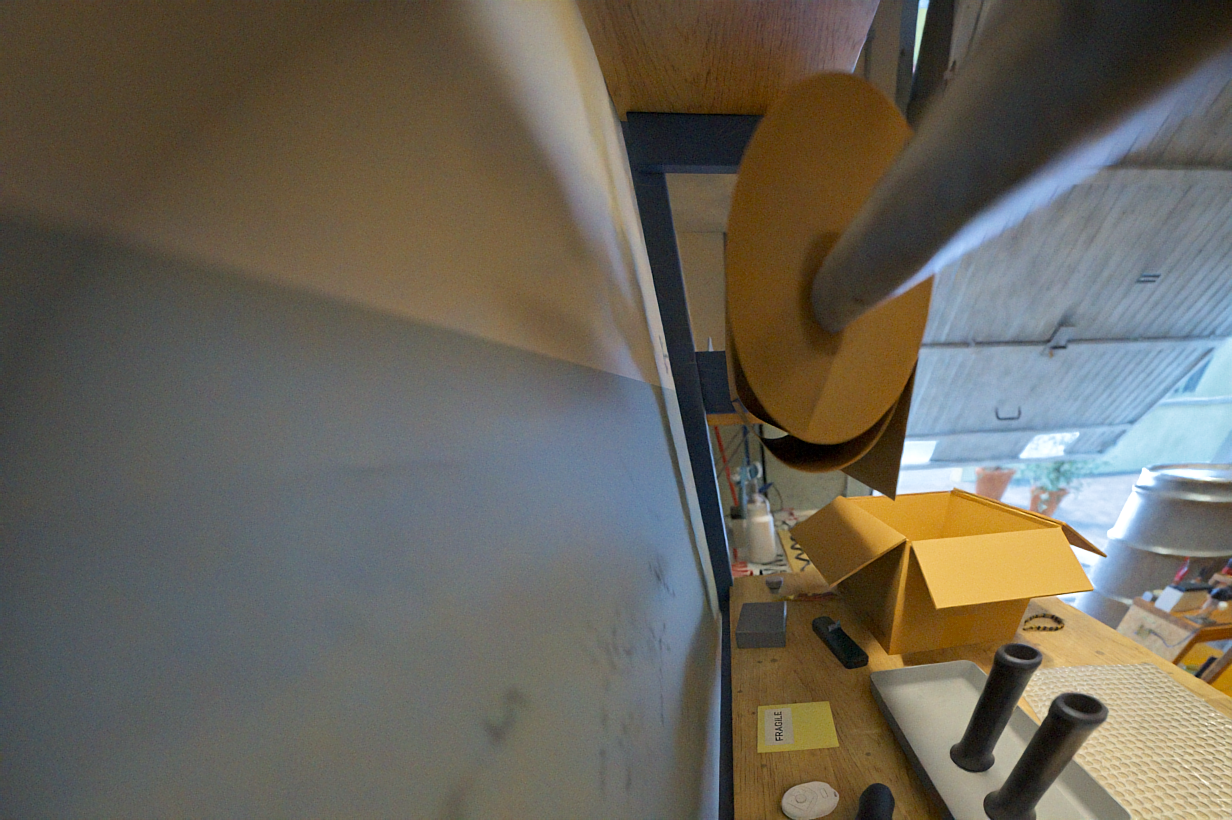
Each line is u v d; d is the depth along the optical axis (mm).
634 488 333
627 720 242
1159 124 1388
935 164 81
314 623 77
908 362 217
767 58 330
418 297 117
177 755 57
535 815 139
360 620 87
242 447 70
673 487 540
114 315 57
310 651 76
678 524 540
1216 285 1946
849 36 313
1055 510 4437
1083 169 64
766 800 353
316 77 94
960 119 71
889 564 485
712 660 716
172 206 65
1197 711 429
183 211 66
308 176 88
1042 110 57
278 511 74
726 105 380
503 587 138
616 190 427
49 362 51
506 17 205
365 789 83
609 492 267
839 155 165
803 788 348
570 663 180
